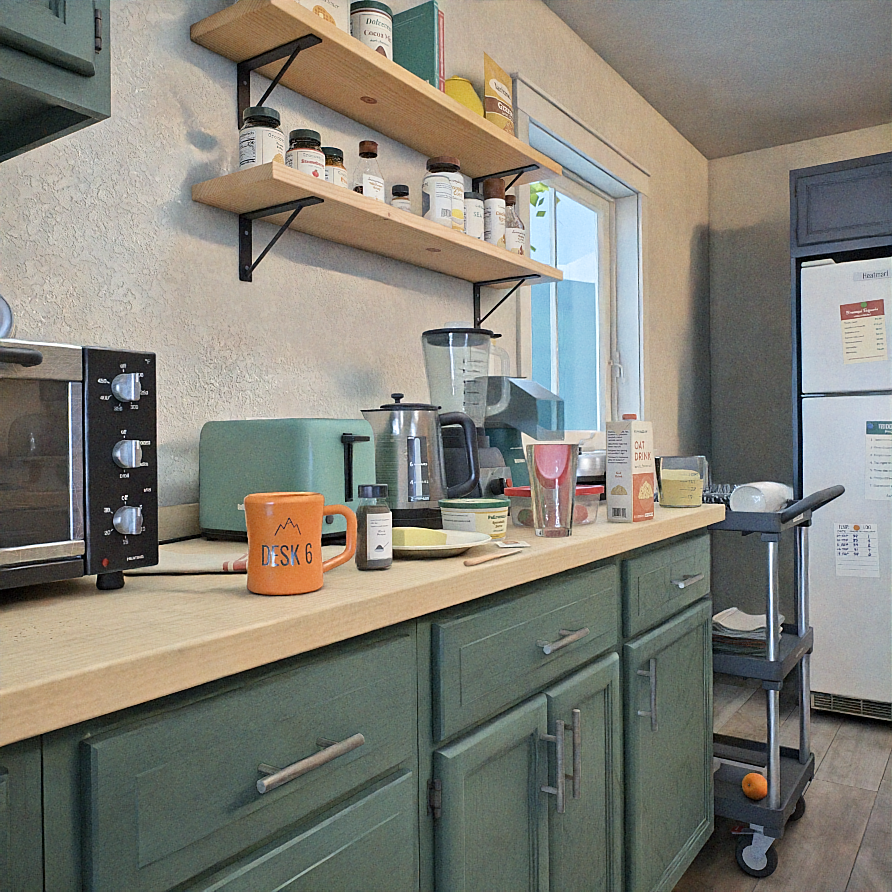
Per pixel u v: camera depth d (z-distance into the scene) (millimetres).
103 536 827
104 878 603
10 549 749
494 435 1811
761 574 3815
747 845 1941
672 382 3472
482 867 1057
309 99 1638
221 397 1445
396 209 1540
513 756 1127
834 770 2551
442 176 1726
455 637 997
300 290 1612
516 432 1834
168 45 1357
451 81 1864
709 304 3936
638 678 1497
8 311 871
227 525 1267
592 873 1344
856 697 2874
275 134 1358
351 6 1601
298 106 1612
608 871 1393
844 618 2891
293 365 1594
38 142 1005
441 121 1759
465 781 1025
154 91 1334
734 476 3883
